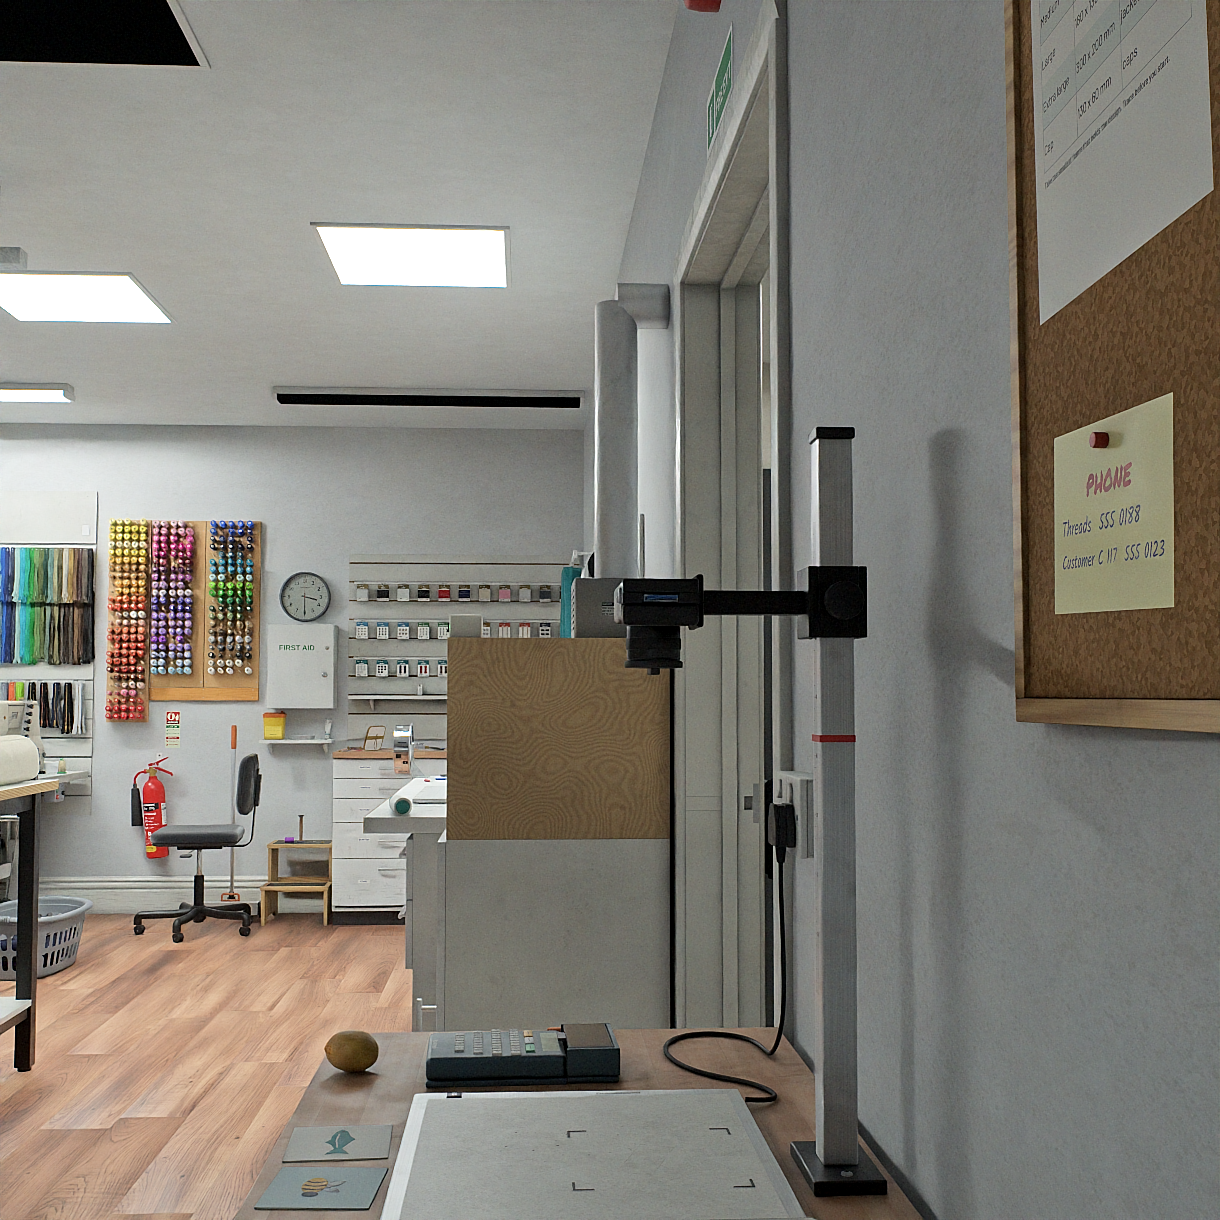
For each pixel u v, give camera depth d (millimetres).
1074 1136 801
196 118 3507
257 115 3489
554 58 3175
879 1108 1240
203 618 7449
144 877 7368
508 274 4776
